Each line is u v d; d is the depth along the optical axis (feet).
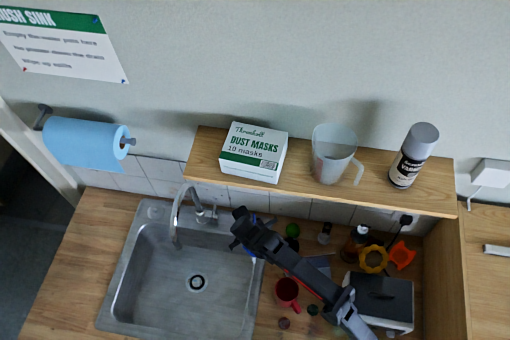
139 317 5.043
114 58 3.137
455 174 3.664
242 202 4.951
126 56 3.101
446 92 2.822
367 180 3.371
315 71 2.876
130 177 4.912
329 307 3.403
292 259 3.411
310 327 4.400
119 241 4.973
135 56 3.083
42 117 3.897
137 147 4.298
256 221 3.895
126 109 3.720
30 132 4.400
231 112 3.470
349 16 2.435
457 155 3.417
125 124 3.946
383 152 3.508
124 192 5.321
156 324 4.995
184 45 2.890
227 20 2.628
